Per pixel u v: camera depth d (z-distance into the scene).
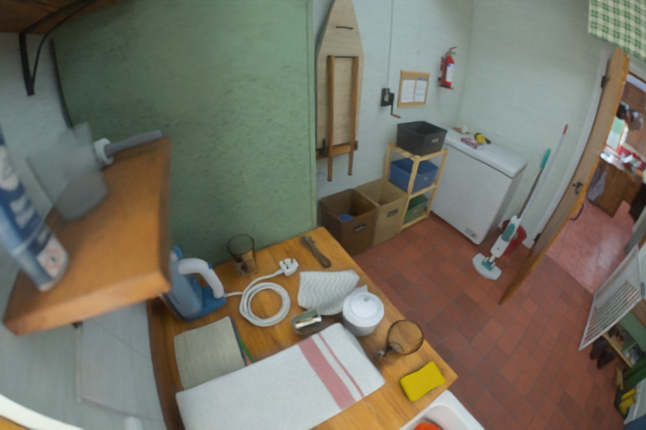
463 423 0.333
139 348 0.356
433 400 0.372
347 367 0.381
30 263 0.101
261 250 0.768
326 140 1.518
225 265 0.711
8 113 0.116
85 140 0.335
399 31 1.329
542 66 1.192
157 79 0.368
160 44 0.331
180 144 0.470
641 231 1.096
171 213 0.543
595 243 1.707
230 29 0.386
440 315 1.412
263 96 0.512
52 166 0.243
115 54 0.288
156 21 0.298
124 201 0.234
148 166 0.311
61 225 0.193
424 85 1.715
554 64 1.080
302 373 0.373
